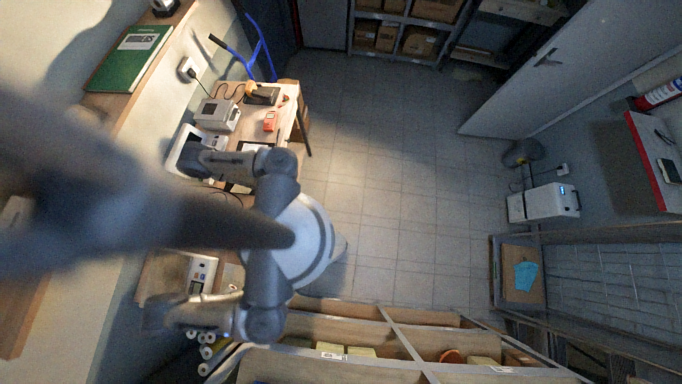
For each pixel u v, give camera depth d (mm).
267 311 343
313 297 1495
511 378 637
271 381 631
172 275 717
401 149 1993
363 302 1537
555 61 1056
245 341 331
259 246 212
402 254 1709
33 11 378
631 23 829
